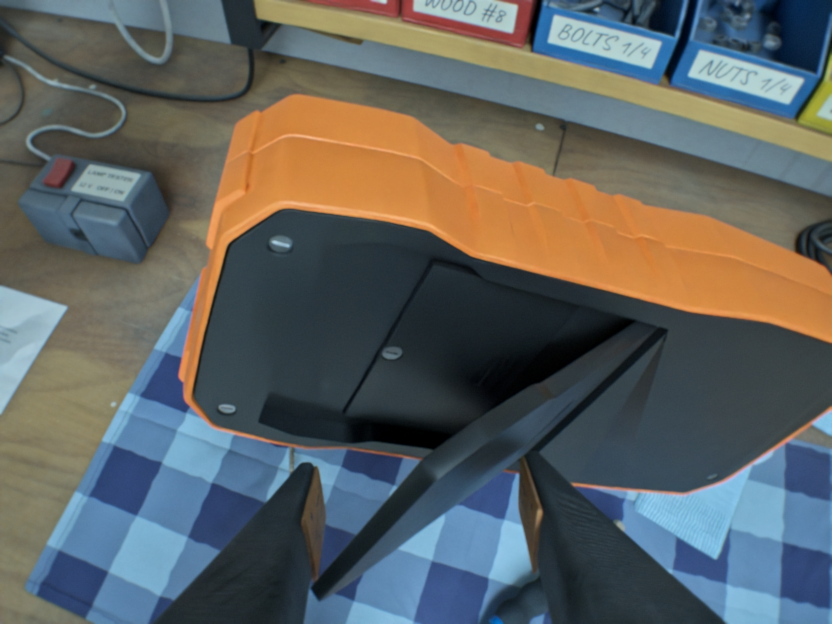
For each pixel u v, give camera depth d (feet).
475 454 0.274
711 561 1.218
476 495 1.282
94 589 1.132
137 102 1.929
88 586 1.134
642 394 0.484
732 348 0.447
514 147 1.875
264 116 0.382
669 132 1.873
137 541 1.190
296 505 0.409
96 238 1.500
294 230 0.323
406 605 1.156
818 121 1.169
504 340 0.435
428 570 1.195
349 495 1.270
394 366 0.446
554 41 1.221
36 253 1.580
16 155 1.783
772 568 1.210
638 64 1.201
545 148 1.879
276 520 0.392
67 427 1.320
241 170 0.339
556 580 0.357
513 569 1.202
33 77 1.997
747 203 1.799
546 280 0.370
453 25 1.273
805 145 1.212
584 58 1.233
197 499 1.246
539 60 1.267
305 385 0.463
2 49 2.006
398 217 0.324
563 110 1.939
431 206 0.340
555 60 1.256
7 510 1.208
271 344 0.392
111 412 1.346
